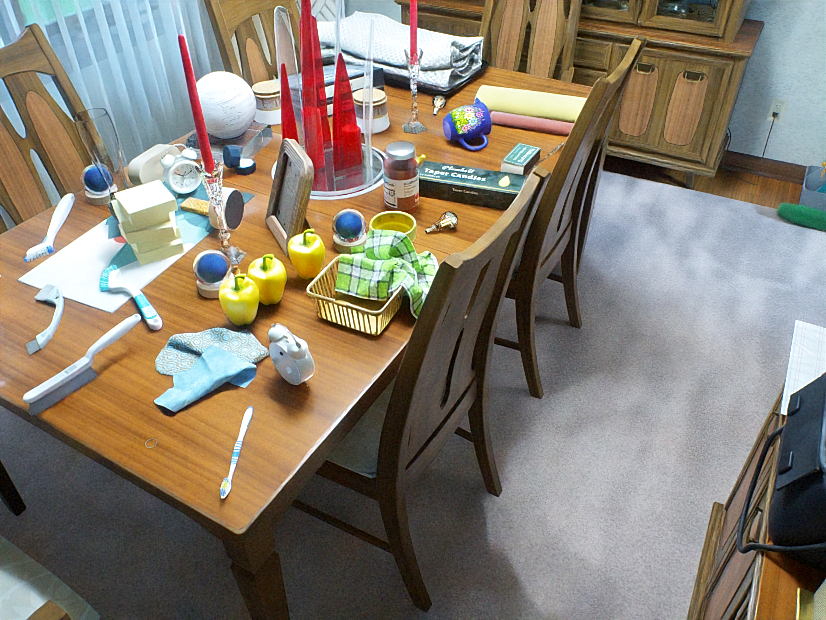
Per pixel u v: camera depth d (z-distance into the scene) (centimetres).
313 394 125.7
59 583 125.9
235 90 185.7
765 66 310.0
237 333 135.2
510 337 246.2
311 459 115.8
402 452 136.8
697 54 282.2
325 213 173.0
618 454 206.1
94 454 116.9
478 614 169.1
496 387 227.5
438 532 186.4
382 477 143.3
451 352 138.8
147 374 129.9
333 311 143.2
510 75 241.4
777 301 260.7
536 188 127.2
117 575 177.5
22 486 198.8
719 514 171.8
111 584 175.7
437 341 125.2
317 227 168.1
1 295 148.5
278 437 118.1
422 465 155.0
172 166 172.5
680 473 200.7
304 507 171.8
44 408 122.8
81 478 200.8
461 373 156.6
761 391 225.3
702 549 167.2
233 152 183.1
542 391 223.9
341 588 174.4
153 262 156.9
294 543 184.2
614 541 184.0
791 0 291.2
